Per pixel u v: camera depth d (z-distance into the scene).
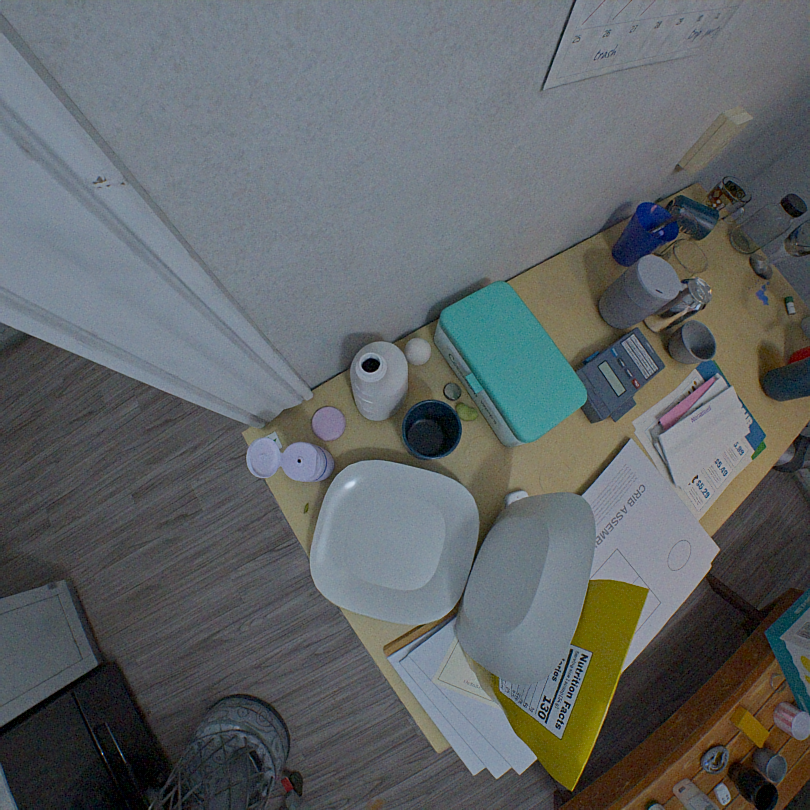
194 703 1.143
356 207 0.258
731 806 0.665
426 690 0.428
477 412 0.553
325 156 0.198
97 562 1.286
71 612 1.112
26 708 0.773
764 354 0.585
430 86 0.184
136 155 0.132
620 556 0.476
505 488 0.522
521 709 0.276
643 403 0.557
